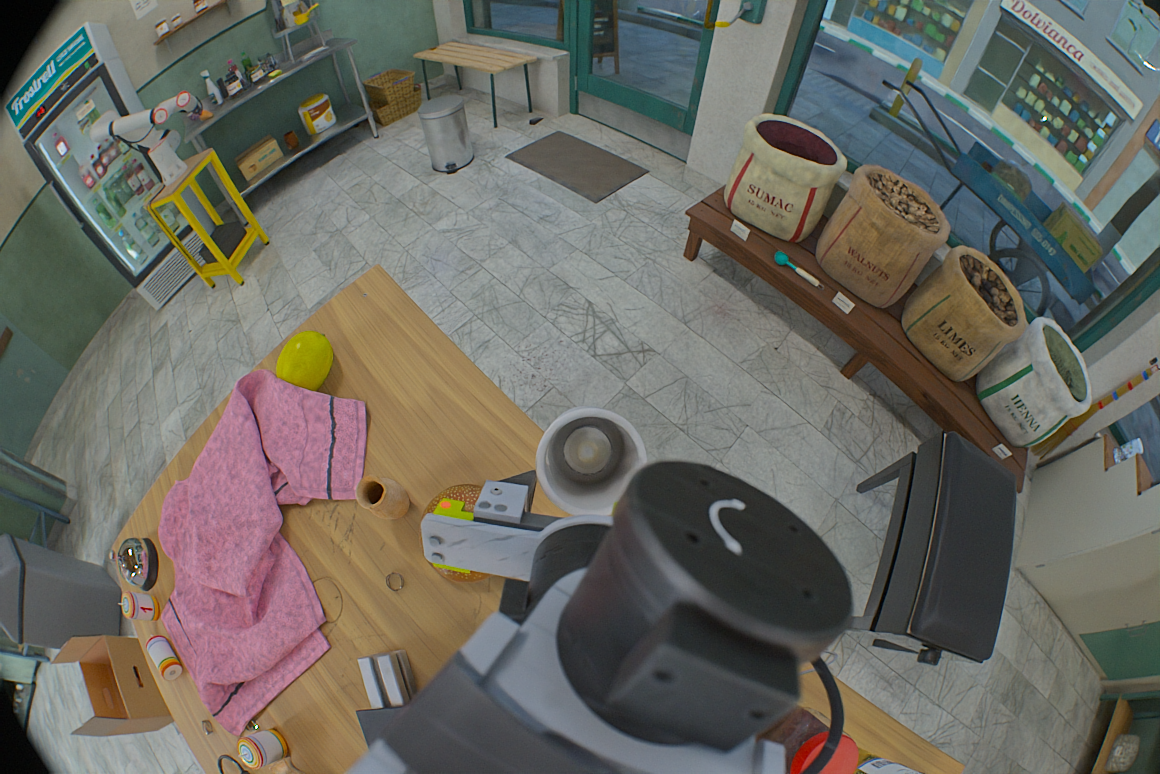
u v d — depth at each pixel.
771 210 1.286
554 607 0.094
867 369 1.500
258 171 1.676
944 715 0.845
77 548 0.713
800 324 1.574
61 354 0.959
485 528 0.171
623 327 1.501
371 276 0.544
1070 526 0.887
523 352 1.425
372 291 0.531
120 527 0.870
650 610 0.061
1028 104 4.531
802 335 1.549
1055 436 1.112
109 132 0.503
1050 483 1.147
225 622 0.284
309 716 0.269
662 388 1.394
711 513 0.079
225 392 1.255
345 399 0.428
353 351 0.482
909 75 2.536
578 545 0.156
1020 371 0.931
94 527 0.811
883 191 1.120
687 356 1.461
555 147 2.063
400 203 1.803
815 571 0.072
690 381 1.414
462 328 1.458
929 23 5.073
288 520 0.372
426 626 0.343
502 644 0.073
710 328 1.526
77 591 0.462
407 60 2.215
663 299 1.575
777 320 1.573
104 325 1.282
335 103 2.039
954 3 4.153
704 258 1.702
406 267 1.592
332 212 1.780
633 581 0.065
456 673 0.052
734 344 1.500
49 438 0.894
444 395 0.463
